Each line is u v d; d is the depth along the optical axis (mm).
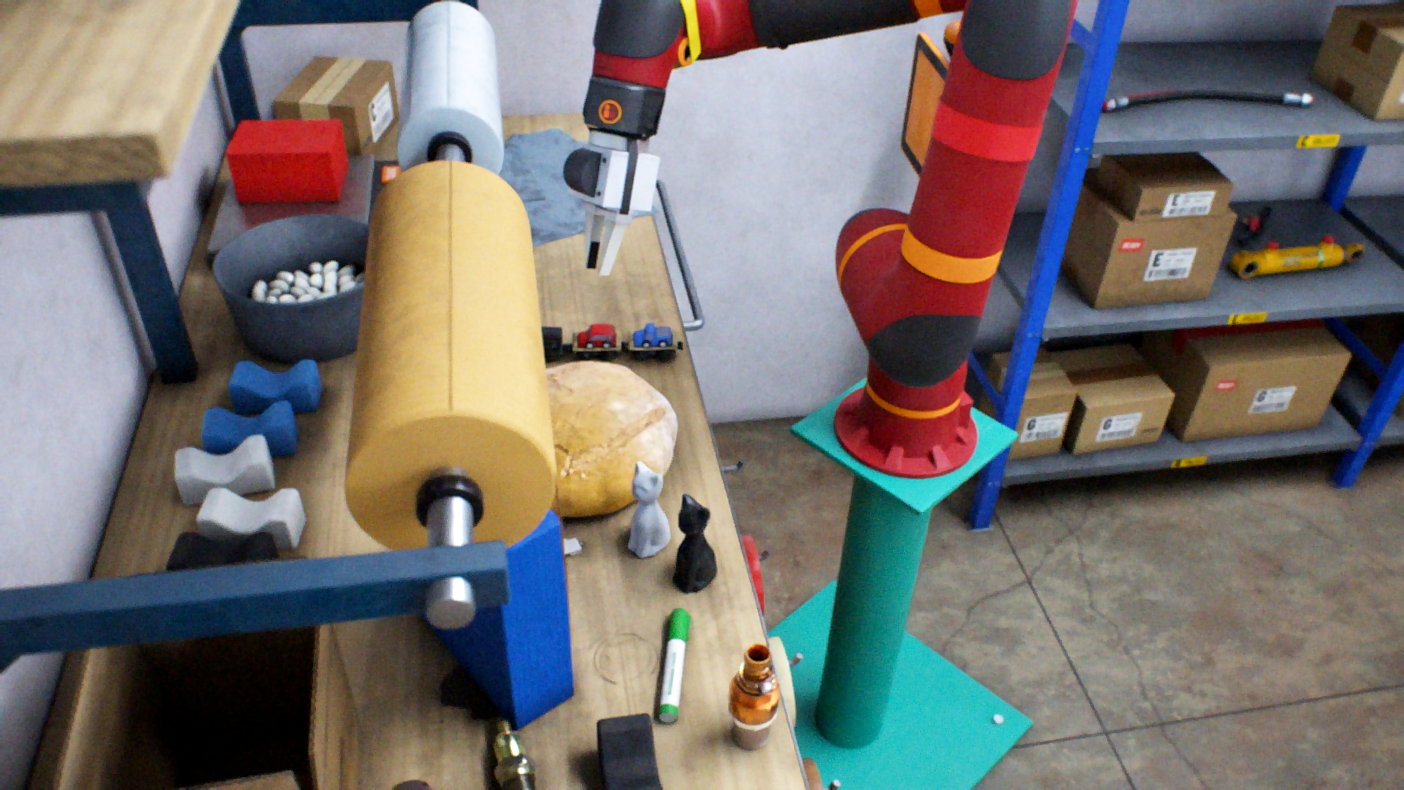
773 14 1282
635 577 1247
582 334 1519
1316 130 2066
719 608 1219
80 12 465
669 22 1200
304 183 1711
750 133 2325
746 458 2716
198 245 1708
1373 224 2633
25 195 418
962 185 1151
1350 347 2690
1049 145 2482
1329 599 2463
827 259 2562
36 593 561
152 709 958
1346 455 2711
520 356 707
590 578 1242
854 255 1384
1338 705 2242
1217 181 2164
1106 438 2538
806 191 2438
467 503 639
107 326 1327
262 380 1416
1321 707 2236
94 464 1252
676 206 2400
